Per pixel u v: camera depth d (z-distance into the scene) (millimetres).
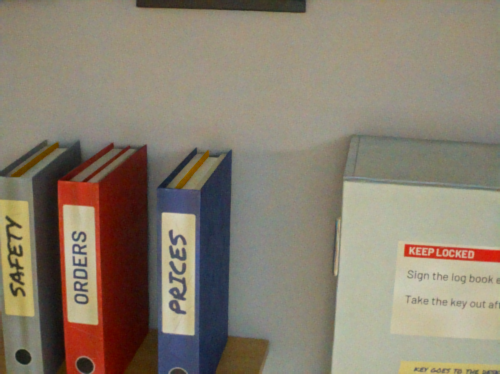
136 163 1229
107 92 1292
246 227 1313
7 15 1285
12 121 1327
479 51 1196
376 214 994
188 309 1076
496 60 1195
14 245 1091
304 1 1200
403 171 1036
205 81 1266
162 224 1052
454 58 1204
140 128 1299
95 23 1268
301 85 1247
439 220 985
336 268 1019
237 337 1357
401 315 1020
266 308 1342
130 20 1259
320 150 1267
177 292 1073
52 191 1163
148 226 1336
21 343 1127
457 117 1225
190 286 1068
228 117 1275
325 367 1353
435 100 1223
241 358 1283
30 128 1325
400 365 1036
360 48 1221
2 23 1289
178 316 1081
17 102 1318
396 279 1009
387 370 1041
